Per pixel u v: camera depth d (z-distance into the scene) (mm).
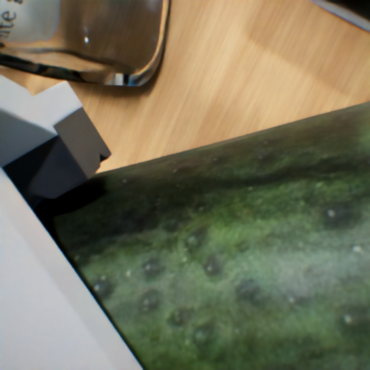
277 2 299
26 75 456
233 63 321
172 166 94
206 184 87
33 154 86
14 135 79
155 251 82
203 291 78
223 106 328
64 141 85
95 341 51
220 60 327
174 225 84
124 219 88
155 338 79
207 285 78
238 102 321
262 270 76
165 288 80
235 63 320
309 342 74
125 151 388
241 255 78
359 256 73
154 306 80
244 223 80
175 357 78
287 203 79
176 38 347
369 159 79
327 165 81
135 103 377
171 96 355
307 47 290
